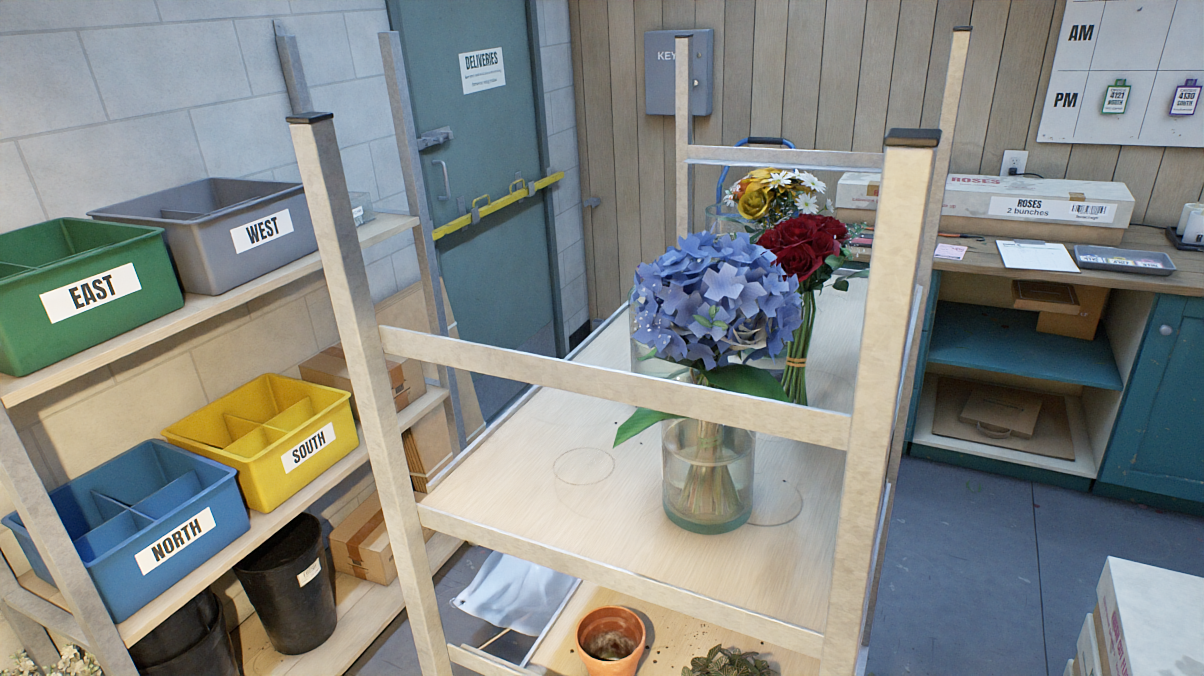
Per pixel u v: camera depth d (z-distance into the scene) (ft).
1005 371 8.495
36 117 4.940
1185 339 7.450
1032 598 7.364
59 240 5.049
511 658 7.027
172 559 5.056
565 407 3.576
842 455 3.099
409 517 2.851
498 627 7.381
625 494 2.935
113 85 5.352
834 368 3.793
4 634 5.259
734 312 2.238
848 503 1.845
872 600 6.095
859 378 1.683
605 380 2.158
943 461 9.472
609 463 3.134
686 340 2.451
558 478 3.055
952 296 10.260
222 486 5.315
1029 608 7.251
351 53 7.346
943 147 4.381
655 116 11.166
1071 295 8.409
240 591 7.130
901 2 9.061
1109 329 9.063
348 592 7.493
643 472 3.063
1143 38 8.111
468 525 2.781
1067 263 7.812
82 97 5.177
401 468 2.758
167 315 4.760
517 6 9.912
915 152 1.423
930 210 4.568
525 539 2.667
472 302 10.034
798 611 2.346
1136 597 4.679
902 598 7.451
